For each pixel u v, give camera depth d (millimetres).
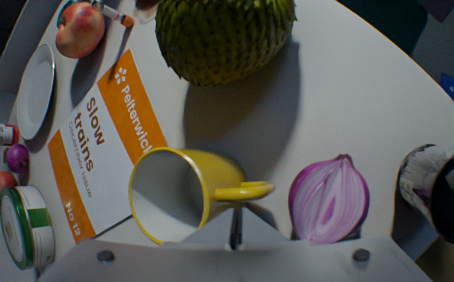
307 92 254
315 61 252
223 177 221
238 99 285
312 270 68
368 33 230
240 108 283
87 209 377
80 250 78
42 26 535
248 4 177
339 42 243
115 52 376
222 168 230
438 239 707
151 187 245
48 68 471
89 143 381
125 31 372
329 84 245
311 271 68
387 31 465
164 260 77
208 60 206
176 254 81
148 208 234
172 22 193
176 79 321
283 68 266
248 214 144
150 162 228
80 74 415
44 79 475
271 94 270
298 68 259
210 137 296
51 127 450
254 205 269
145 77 343
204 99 302
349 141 234
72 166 400
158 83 333
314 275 65
